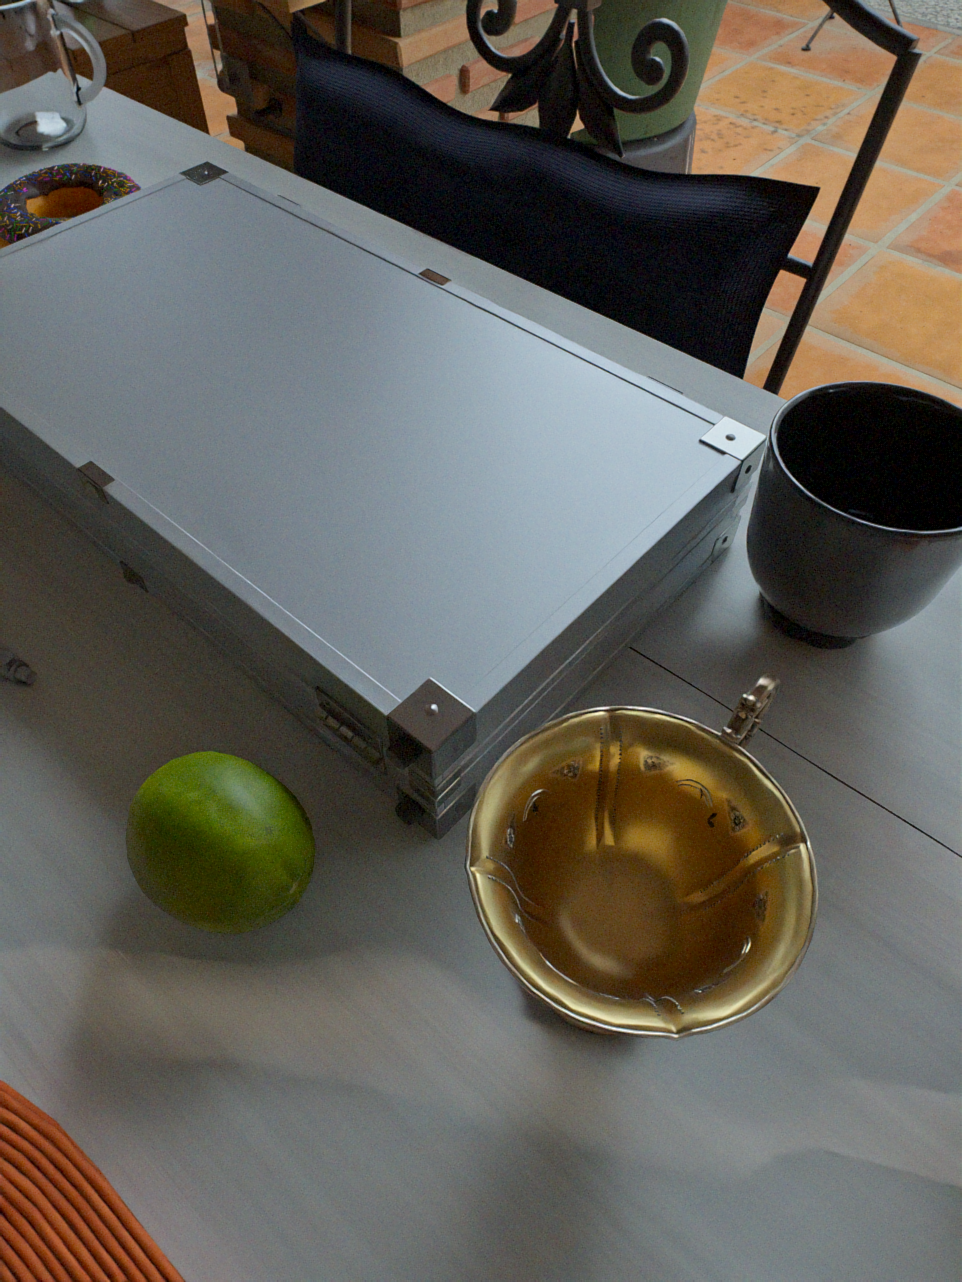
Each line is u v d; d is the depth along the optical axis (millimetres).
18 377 403
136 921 313
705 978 246
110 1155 268
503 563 331
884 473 382
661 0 1529
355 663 303
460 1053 286
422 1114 275
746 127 2498
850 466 386
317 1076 282
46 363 410
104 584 411
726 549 425
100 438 376
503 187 602
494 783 252
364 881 322
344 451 371
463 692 295
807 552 333
